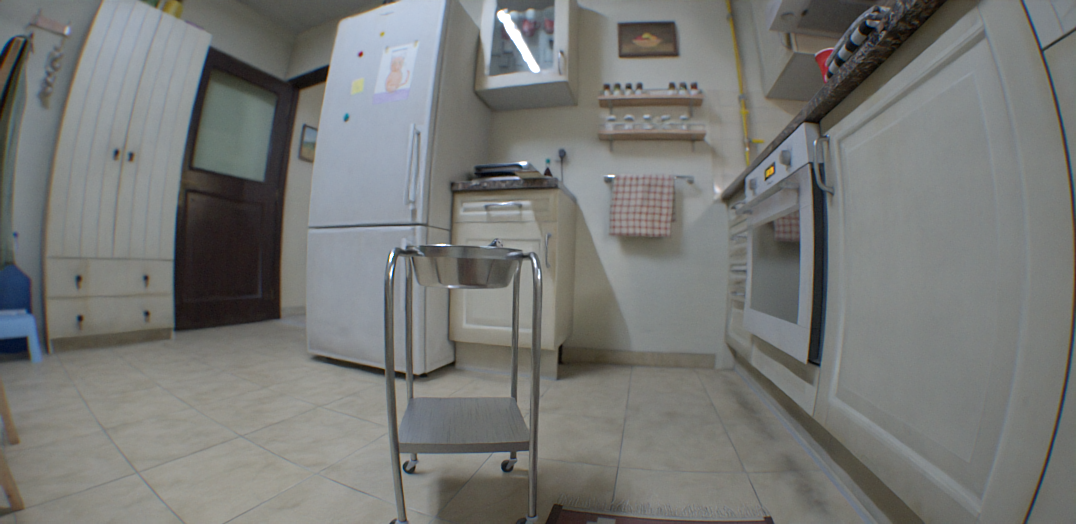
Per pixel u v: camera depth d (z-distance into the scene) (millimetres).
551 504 708
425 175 1490
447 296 1714
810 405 768
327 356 1614
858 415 553
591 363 1976
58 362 792
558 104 2014
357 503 635
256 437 811
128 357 1131
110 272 1184
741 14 1774
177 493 477
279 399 1108
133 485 431
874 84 488
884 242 513
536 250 1620
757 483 733
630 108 1947
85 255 1035
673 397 1408
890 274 493
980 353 271
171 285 1571
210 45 1769
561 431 1098
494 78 1822
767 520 584
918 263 415
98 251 1110
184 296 1852
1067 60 105
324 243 1616
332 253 1602
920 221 408
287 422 946
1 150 195
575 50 1922
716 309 1834
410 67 1510
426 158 1488
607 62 1977
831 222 722
